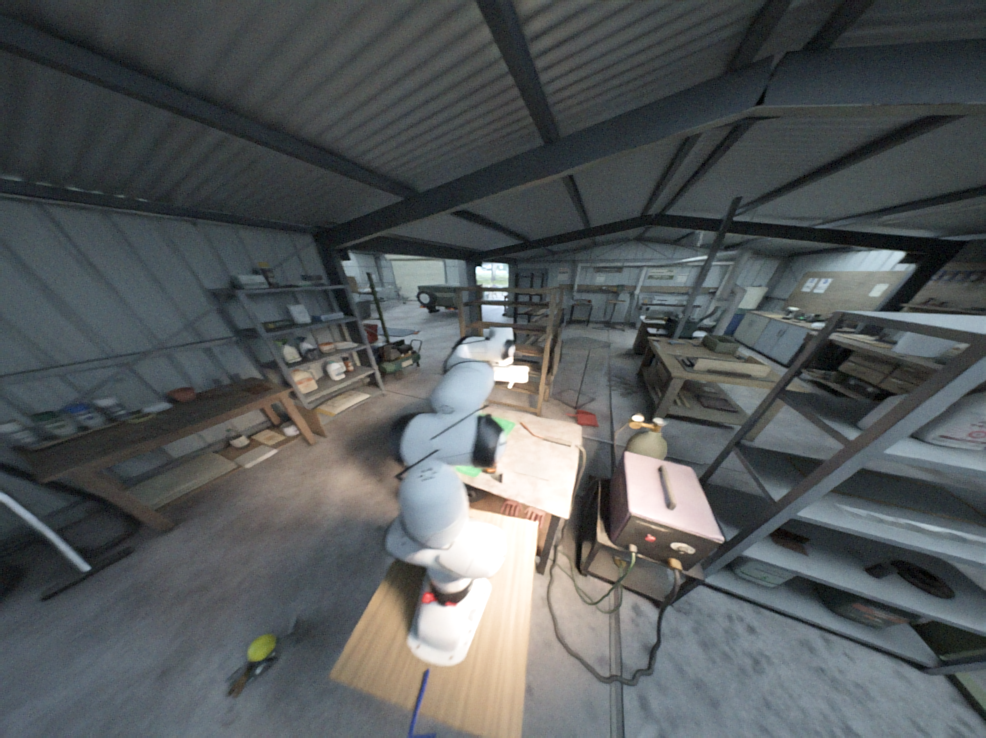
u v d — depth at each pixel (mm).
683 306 5977
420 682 488
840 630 982
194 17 637
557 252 6771
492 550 455
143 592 1155
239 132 948
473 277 4988
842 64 901
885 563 871
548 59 906
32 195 1150
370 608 595
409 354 3573
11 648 982
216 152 1150
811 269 4545
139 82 739
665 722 823
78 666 937
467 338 732
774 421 2502
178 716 832
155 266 1544
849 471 657
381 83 905
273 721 824
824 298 4045
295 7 647
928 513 787
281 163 1299
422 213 1789
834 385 2979
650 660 949
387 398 2943
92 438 1284
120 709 845
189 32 671
